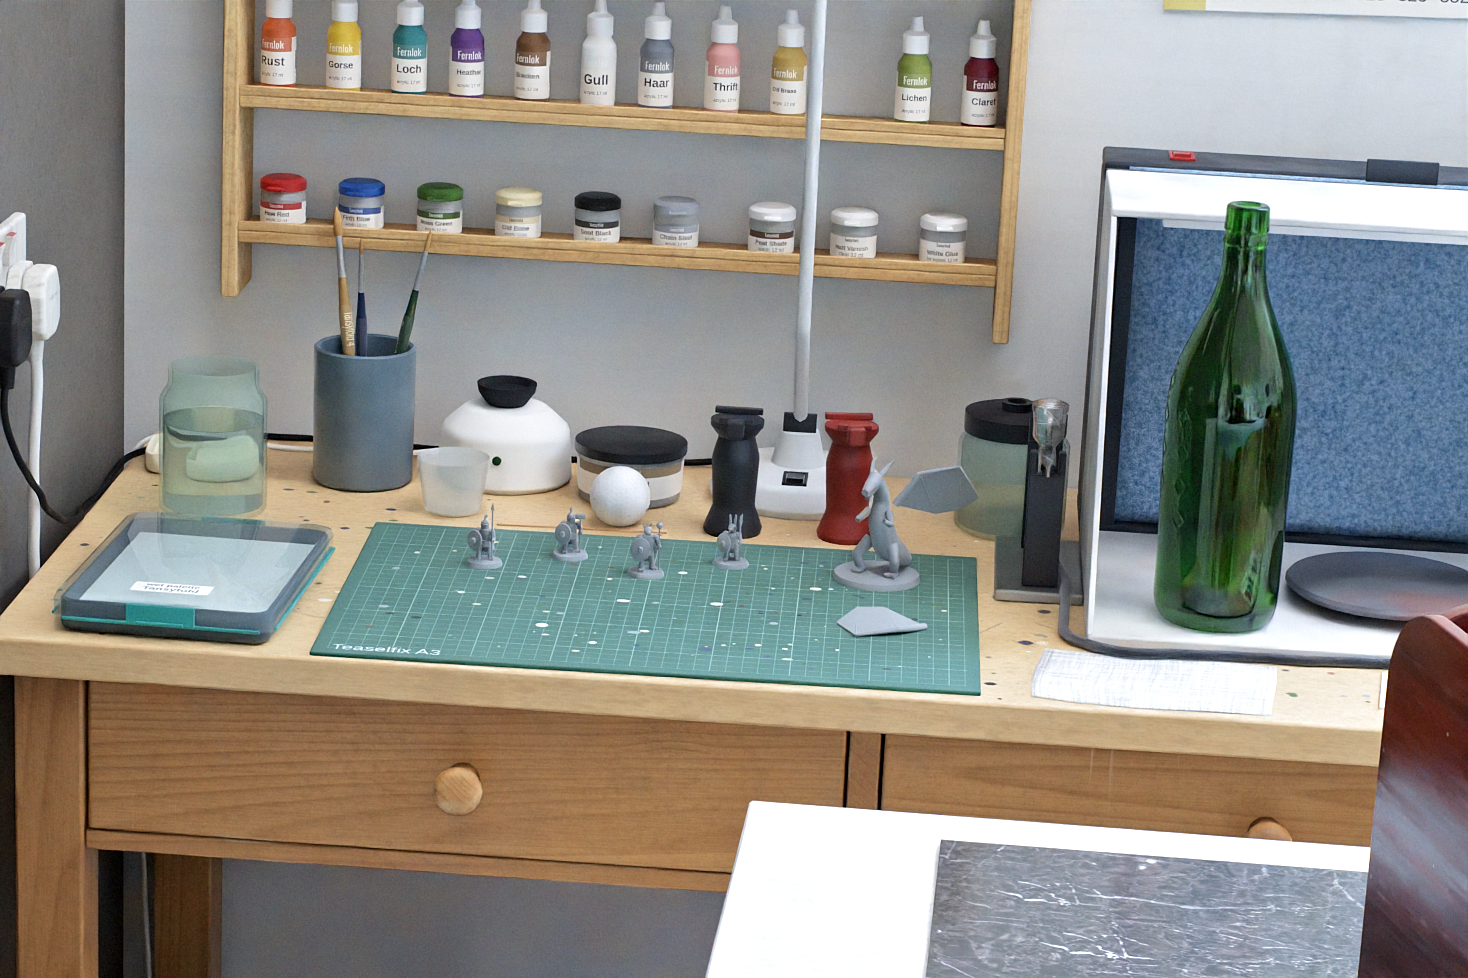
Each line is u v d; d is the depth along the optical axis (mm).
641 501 2638
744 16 2736
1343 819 2356
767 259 2722
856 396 2807
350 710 2383
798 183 2766
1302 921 1840
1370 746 2318
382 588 2484
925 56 2700
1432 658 1554
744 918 1817
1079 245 2764
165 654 2357
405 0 2716
